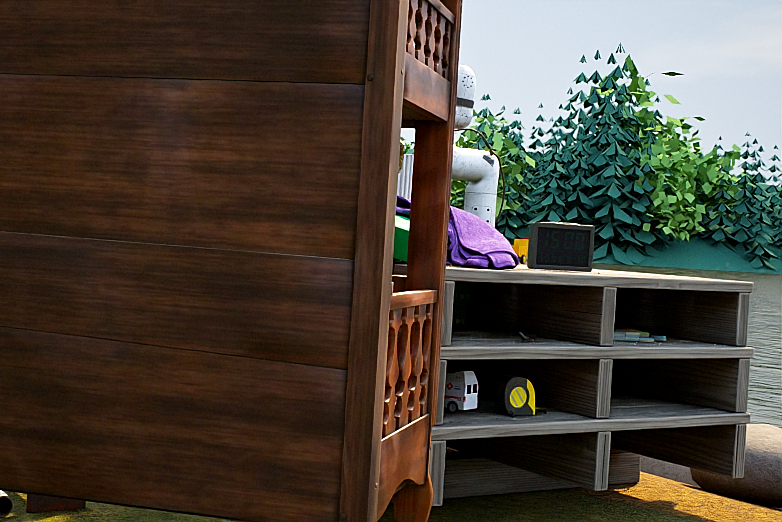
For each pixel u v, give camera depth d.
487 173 2.980
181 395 1.650
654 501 2.853
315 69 1.601
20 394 1.713
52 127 1.700
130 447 1.670
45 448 1.704
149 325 1.663
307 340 1.604
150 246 1.662
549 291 2.629
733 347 2.708
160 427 1.658
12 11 1.717
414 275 1.932
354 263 1.582
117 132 1.675
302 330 1.606
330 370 1.596
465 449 2.834
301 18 1.606
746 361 2.726
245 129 1.626
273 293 1.616
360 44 1.585
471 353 2.293
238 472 1.629
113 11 1.676
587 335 2.525
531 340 2.488
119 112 1.674
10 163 1.717
